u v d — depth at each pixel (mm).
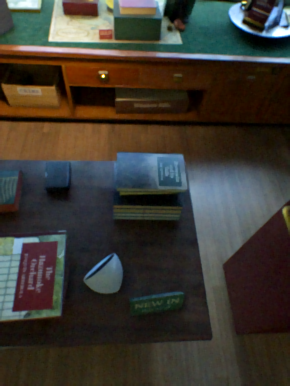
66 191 966
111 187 990
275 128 2331
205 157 2100
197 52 1745
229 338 1446
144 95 2094
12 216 901
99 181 999
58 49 1653
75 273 818
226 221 1818
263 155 2156
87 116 2112
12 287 588
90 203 948
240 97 2025
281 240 974
